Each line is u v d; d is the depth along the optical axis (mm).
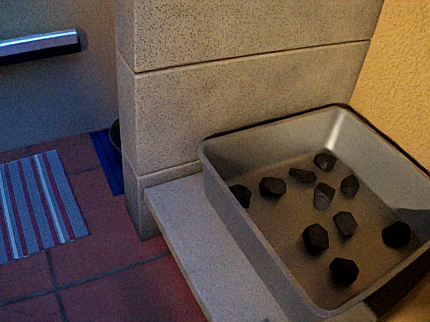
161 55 472
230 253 520
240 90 581
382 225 573
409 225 569
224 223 555
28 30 745
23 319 547
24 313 557
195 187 625
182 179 638
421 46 574
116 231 729
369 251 528
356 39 644
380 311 443
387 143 608
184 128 574
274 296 453
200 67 514
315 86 669
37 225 711
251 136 610
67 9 760
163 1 426
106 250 689
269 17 516
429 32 551
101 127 1002
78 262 659
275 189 606
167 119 545
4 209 732
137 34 437
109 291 617
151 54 464
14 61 728
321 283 480
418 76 594
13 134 879
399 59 625
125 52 490
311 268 501
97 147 930
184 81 516
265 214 583
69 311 575
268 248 418
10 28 722
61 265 649
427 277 405
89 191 811
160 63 479
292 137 666
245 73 563
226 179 635
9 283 599
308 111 708
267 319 436
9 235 680
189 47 485
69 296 599
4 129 858
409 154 647
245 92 589
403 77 626
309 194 626
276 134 639
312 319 379
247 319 436
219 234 548
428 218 535
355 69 701
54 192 789
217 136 623
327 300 458
